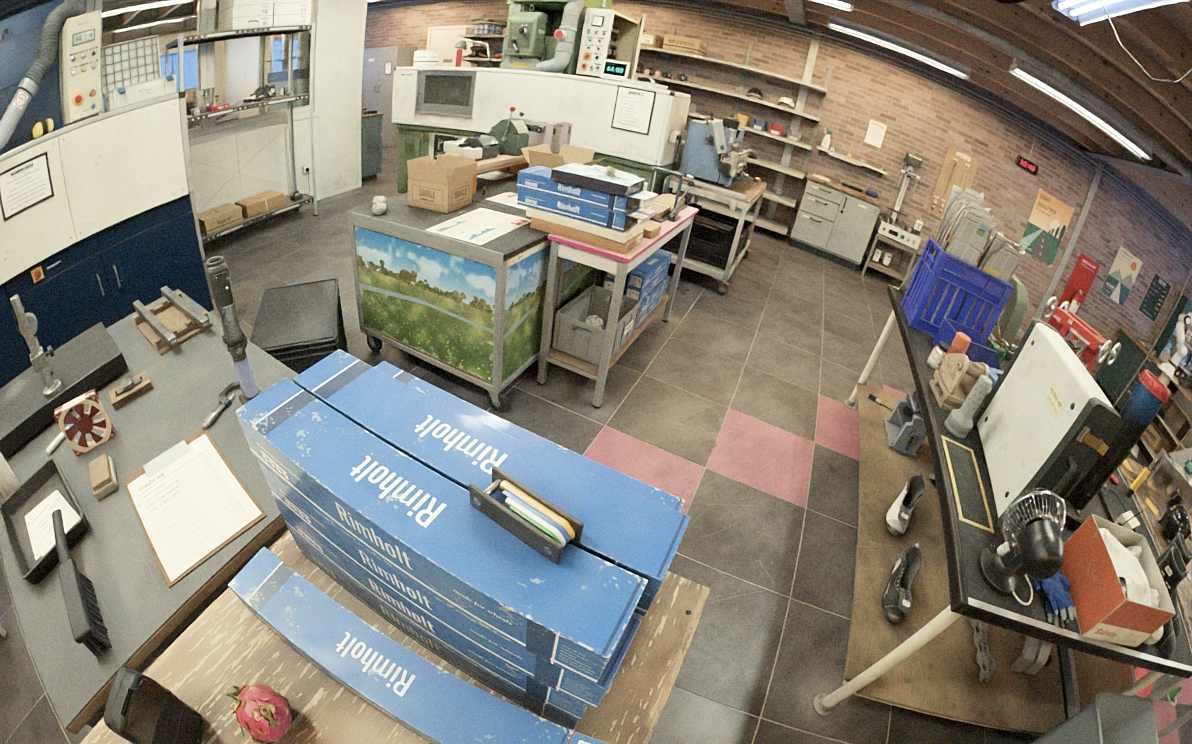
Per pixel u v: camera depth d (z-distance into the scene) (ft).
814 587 5.308
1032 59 5.537
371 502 1.335
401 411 1.680
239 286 8.960
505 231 6.154
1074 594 2.324
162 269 6.193
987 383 3.616
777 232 18.507
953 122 12.977
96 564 1.493
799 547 5.822
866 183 15.925
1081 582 2.297
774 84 15.474
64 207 3.759
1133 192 9.687
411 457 1.537
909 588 4.383
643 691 1.860
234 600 1.739
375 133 15.846
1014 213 13.372
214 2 7.030
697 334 10.003
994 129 12.240
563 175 5.756
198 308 3.594
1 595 2.145
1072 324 5.051
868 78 13.720
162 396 2.611
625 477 1.939
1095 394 2.243
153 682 0.978
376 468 1.445
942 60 10.232
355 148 14.835
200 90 7.706
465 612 1.325
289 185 12.914
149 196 5.303
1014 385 3.530
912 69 12.597
